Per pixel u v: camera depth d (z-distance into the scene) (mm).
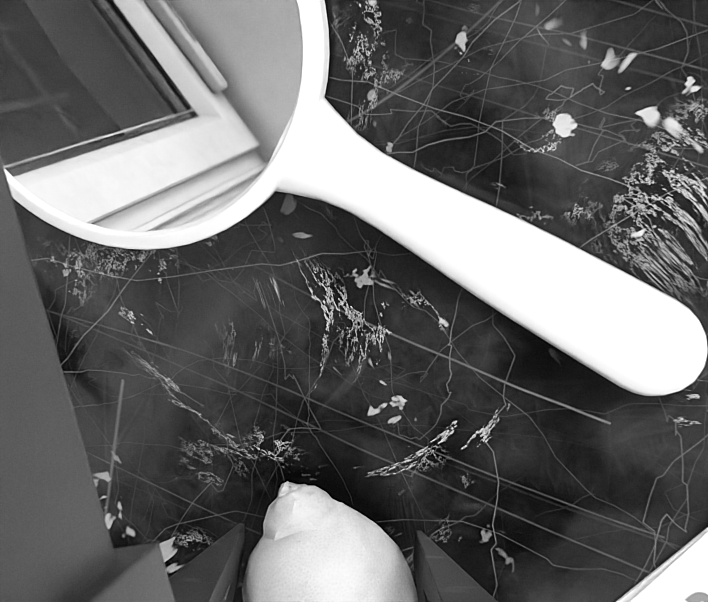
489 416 293
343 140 269
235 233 296
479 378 291
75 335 318
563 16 257
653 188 264
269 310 300
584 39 258
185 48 272
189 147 280
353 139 270
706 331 272
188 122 278
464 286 275
